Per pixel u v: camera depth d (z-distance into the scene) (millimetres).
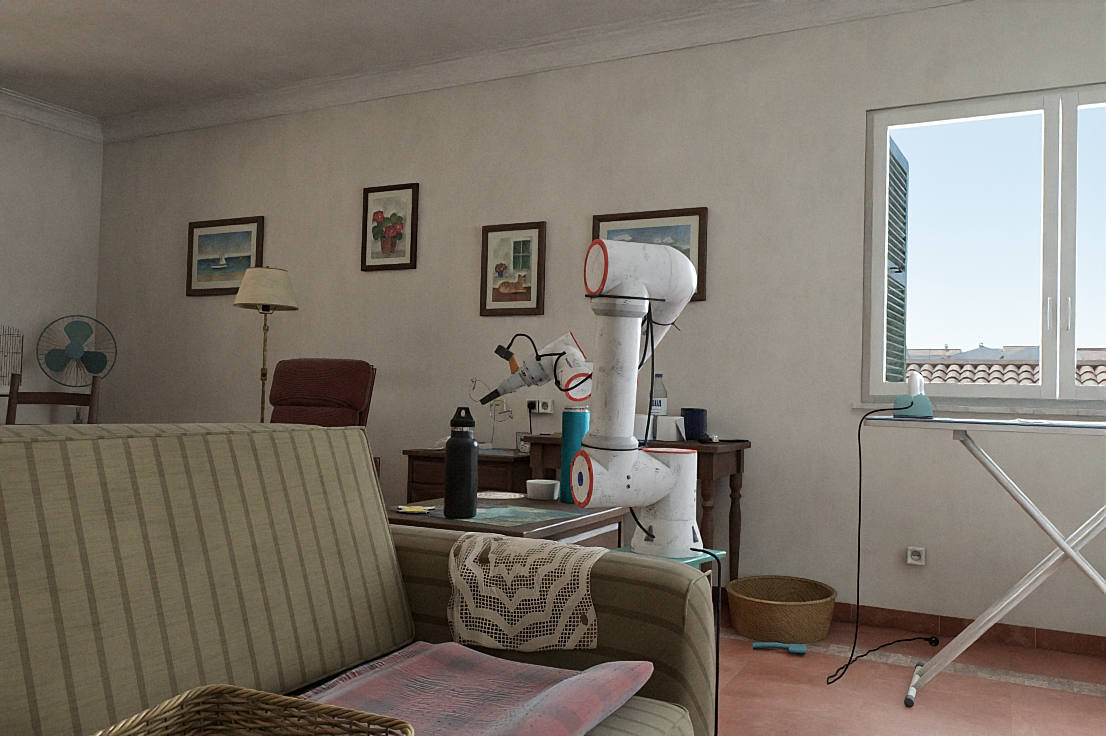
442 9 3916
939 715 2519
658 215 3998
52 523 1058
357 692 1184
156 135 5632
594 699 1121
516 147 4385
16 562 1005
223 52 4495
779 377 3737
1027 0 3358
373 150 4807
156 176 5618
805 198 3716
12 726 948
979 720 2488
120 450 1177
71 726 1000
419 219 4644
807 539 3657
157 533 1173
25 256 5416
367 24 4100
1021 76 3357
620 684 1198
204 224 5364
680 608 1402
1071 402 3256
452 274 4533
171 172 5554
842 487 3601
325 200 4952
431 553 1621
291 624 1324
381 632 1498
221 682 1187
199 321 5384
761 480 3755
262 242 5155
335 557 1453
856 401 3589
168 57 4585
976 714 2535
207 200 5393
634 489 1737
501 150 4426
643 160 4066
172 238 5526
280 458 1424
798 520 3677
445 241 4562
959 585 3387
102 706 1037
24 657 979
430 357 4577
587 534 2078
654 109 4051
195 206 5440
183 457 1259
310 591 1379
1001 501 3332
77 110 5527
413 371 4623
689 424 3755
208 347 5338
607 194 4144
